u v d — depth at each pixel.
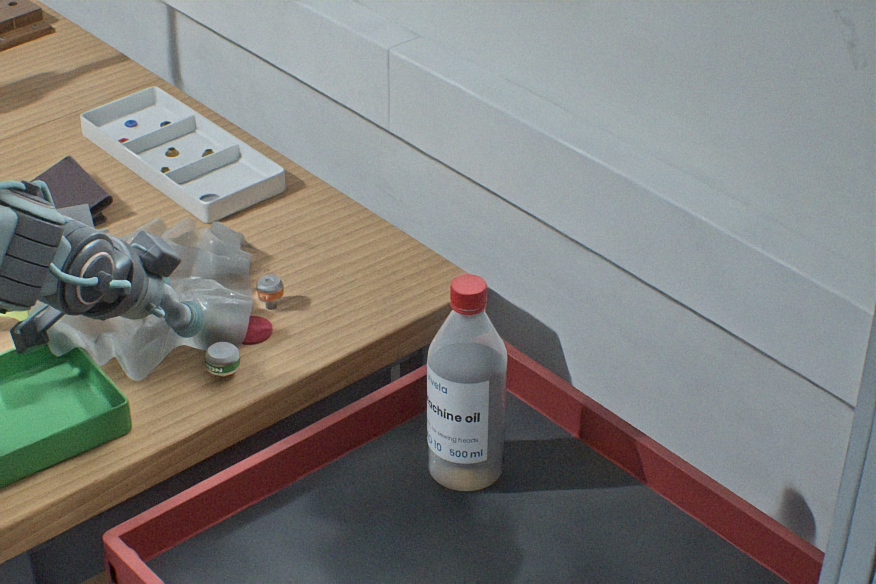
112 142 1.878
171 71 2.184
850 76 1.301
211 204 1.764
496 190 1.650
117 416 1.472
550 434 1.524
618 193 1.508
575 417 1.514
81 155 1.901
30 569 1.474
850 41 1.287
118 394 1.489
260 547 1.402
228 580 1.369
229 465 1.655
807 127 1.360
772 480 1.567
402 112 1.723
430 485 1.467
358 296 1.667
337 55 1.776
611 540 1.408
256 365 1.575
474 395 1.394
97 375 1.520
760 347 1.439
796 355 1.407
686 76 1.449
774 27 1.345
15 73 2.075
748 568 1.377
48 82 2.053
